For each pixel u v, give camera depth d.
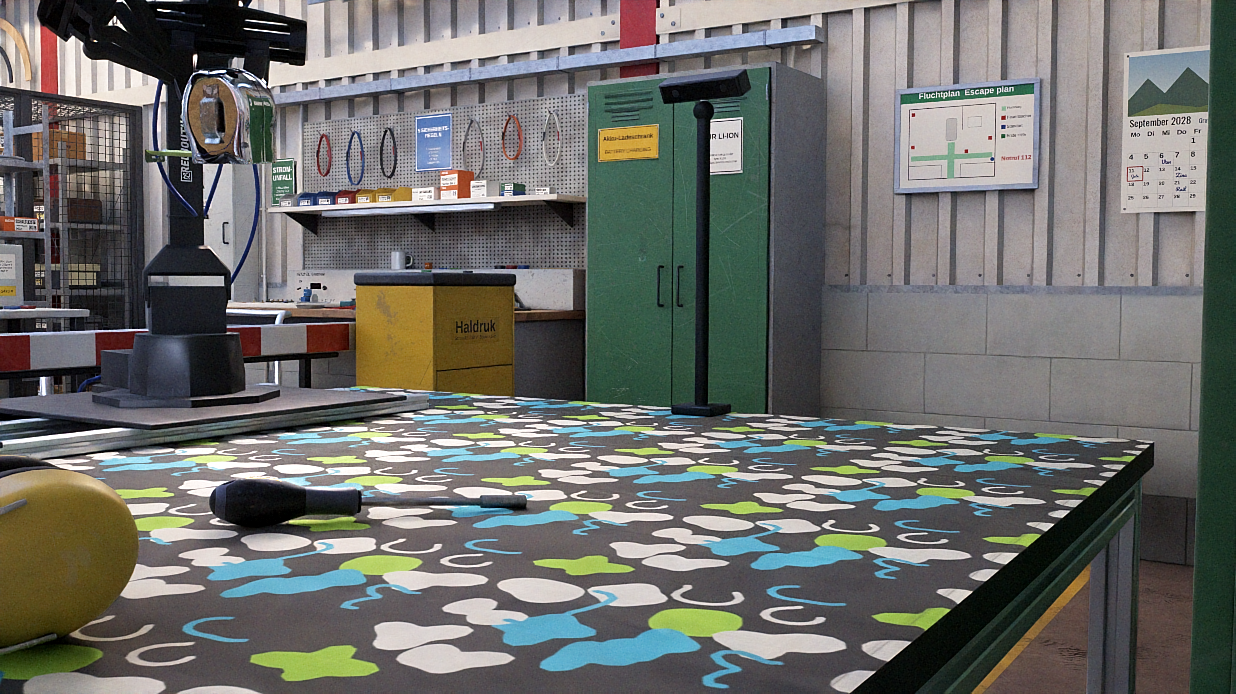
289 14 6.746
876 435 1.316
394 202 5.894
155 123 1.295
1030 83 4.442
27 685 0.485
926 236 4.738
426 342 2.976
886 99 4.805
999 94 4.511
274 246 6.899
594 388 4.999
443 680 0.496
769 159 4.520
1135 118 4.250
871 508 0.884
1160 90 4.200
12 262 4.705
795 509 0.879
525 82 5.825
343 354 6.567
